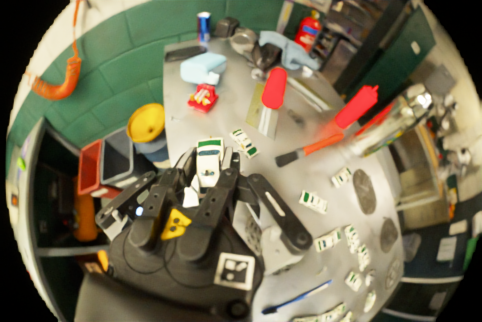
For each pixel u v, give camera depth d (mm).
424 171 952
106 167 702
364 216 315
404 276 622
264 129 348
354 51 1213
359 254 264
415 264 595
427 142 675
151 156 770
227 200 76
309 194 294
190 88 370
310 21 463
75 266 359
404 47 484
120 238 52
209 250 52
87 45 192
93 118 553
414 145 1044
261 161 322
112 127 721
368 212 314
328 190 324
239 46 416
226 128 338
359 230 299
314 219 294
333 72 1733
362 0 630
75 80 252
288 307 215
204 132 326
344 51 1352
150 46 427
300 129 373
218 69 358
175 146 303
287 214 70
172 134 312
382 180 374
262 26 536
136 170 765
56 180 407
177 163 117
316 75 501
